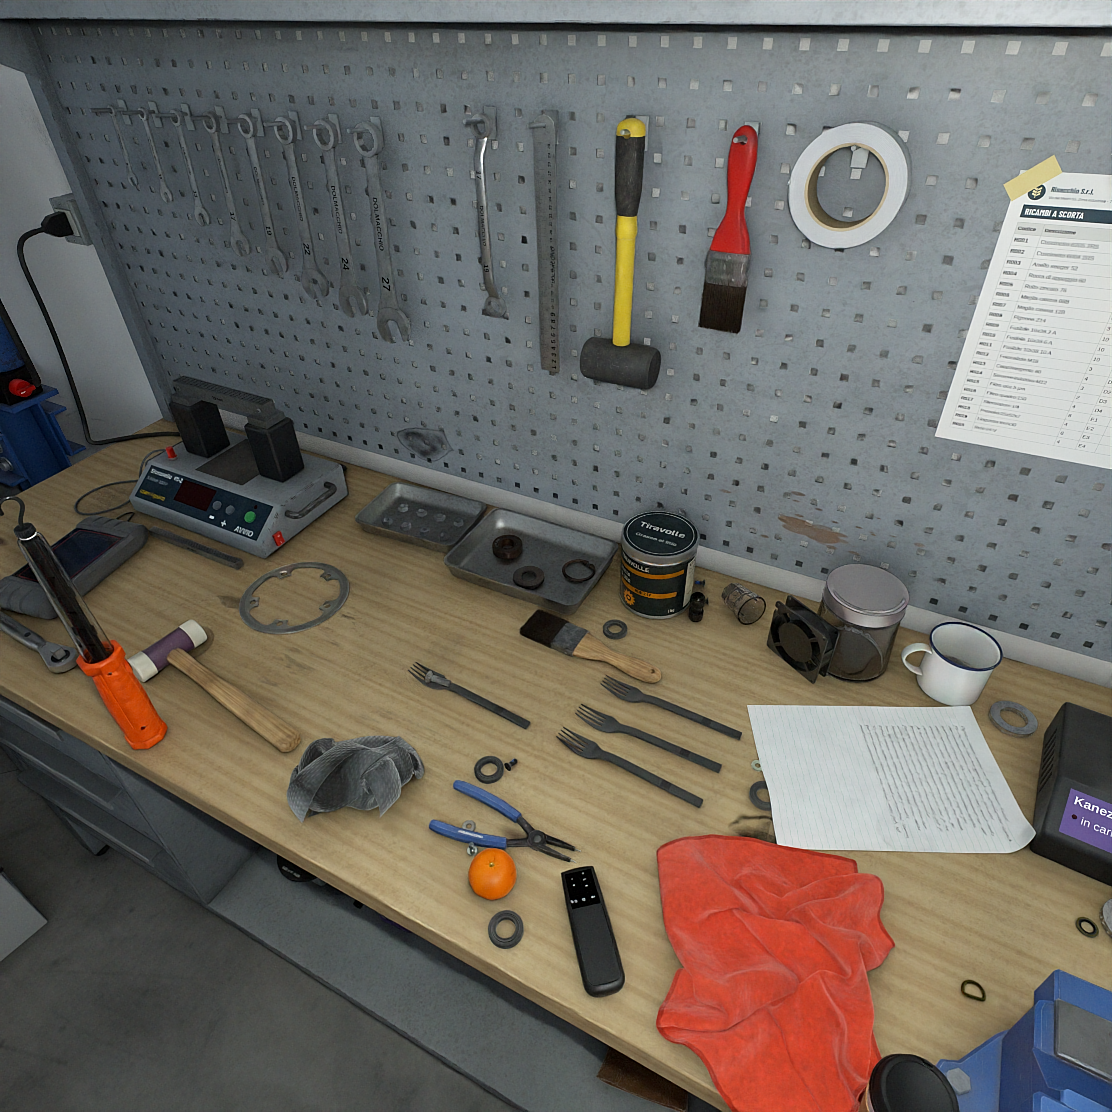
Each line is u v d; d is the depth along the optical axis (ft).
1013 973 2.405
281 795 2.982
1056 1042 1.950
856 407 3.063
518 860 2.745
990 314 2.637
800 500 3.438
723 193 2.830
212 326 4.716
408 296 3.833
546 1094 4.034
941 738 3.126
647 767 3.048
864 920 2.516
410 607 3.838
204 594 3.954
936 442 2.992
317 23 3.208
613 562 4.089
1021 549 3.080
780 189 2.729
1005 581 3.193
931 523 3.200
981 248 2.542
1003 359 2.700
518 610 3.803
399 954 4.622
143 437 5.288
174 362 5.132
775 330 3.038
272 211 3.935
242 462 4.494
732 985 2.275
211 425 4.481
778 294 2.949
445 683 3.362
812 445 3.252
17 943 5.333
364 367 4.284
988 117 2.334
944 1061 2.174
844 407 3.087
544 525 4.214
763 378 3.181
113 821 4.650
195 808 4.529
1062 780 2.689
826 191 2.663
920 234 2.603
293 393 4.720
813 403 3.140
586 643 3.540
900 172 2.370
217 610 3.852
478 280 3.576
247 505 4.201
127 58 3.804
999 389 2.763
